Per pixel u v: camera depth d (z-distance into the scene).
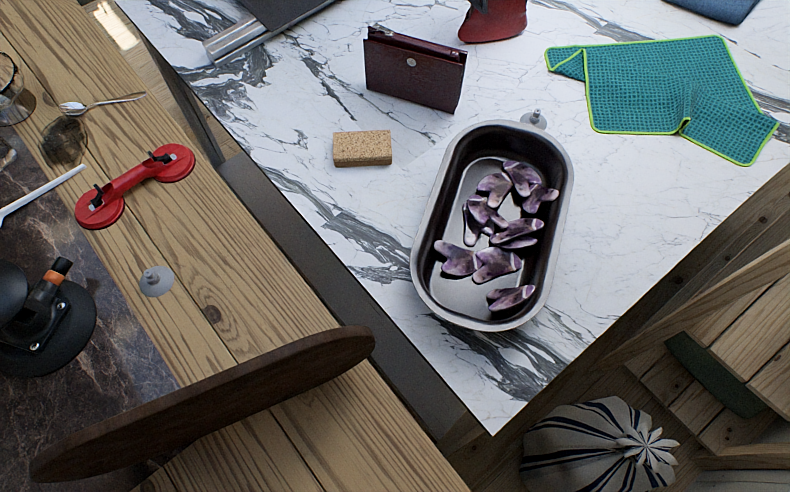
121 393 0.745
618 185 0.947
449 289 0.861
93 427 0.519
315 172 0.968
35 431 0.725
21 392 0.748
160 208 0.875
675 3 1.128
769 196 1.902
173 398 0.530
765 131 0.982
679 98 1.003
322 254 1.572
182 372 0.758
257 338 0.778
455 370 0.808
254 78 1.066
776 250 0.887
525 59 1.079
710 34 1.100
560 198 0.858
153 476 0.699
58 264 0.774
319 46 1.102
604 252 0.891
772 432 1.421
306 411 0.732
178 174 0.891
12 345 0.750
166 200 0.881
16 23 1.057
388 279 0.874
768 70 1.055
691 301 1.152
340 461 0.704
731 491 1.310
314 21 1.133
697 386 1.484
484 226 0.904
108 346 0.774
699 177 0.952
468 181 0.951
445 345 0.825
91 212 0.857
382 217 0.925
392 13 1.140
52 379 0.755
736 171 0.957
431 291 0.860
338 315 1.489
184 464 0.705
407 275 0.877
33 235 0.854
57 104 0.972
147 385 0.749
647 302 1.736
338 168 0.971
